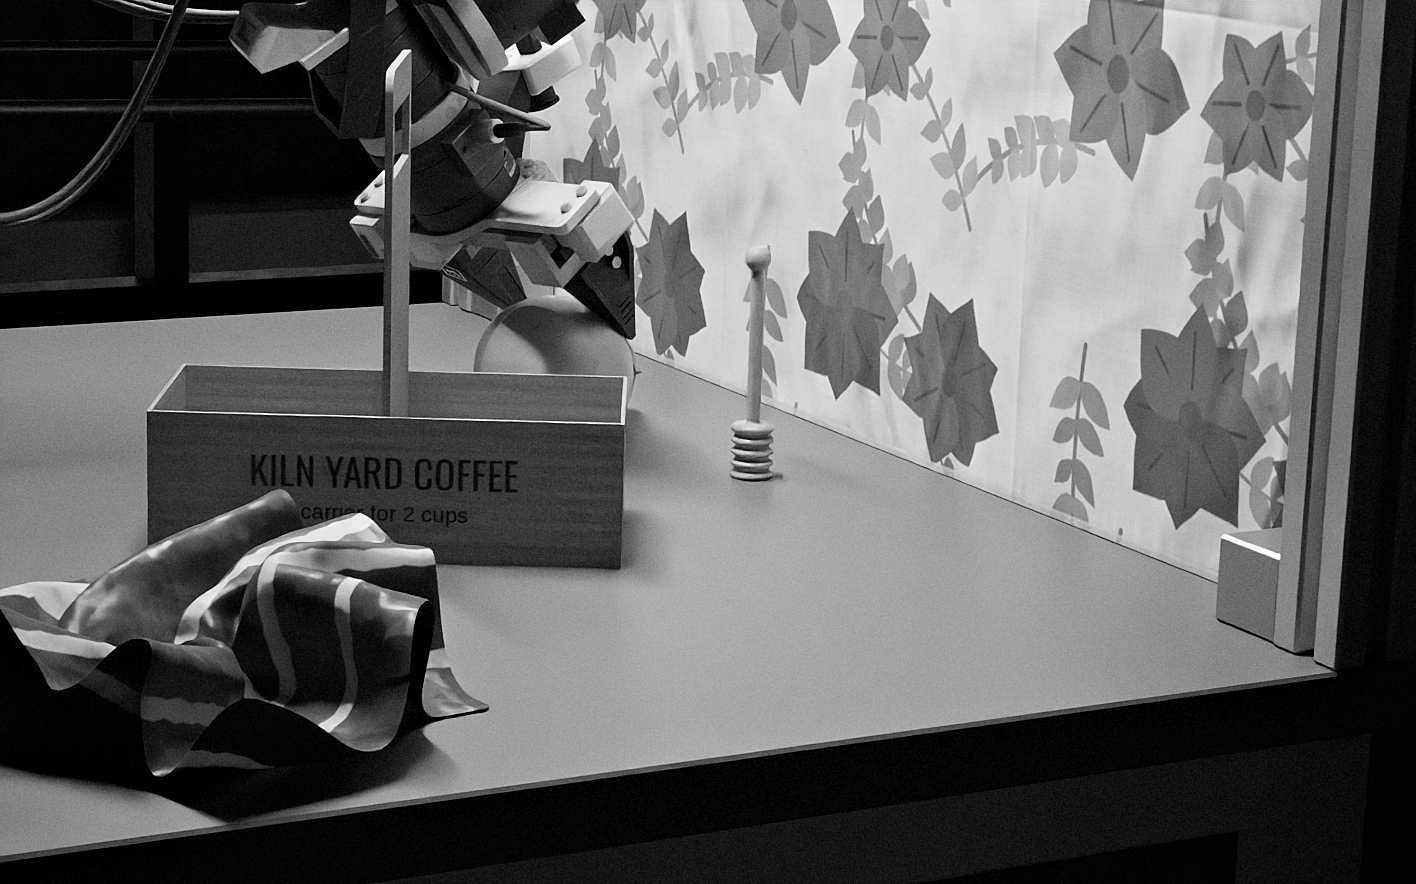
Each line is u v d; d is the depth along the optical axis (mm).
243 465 1329
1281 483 1305
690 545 1383
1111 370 1404
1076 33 1407
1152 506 1385
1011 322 1471
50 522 1388
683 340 1758
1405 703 1242
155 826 1011
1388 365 1202
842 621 1271
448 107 1458
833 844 1139
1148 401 1382
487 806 1057
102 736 1099
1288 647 1246
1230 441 1333
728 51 1687
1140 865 1675
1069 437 1437
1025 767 1160
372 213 1556
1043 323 1448
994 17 1463
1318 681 1218
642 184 1787
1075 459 1434
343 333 1840
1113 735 1177
